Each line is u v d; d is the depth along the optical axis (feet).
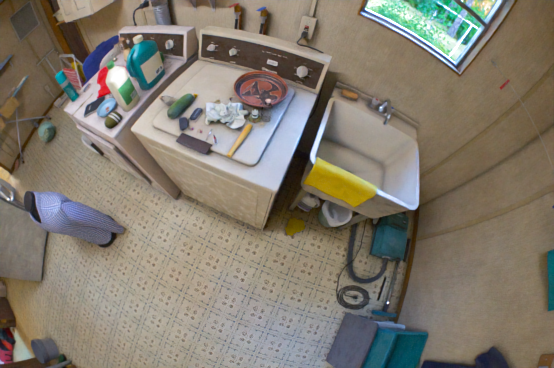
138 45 1.897
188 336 3.514
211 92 2.525
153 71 2.384
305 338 3.872
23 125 3.873
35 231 2.855
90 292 3.311
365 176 3.884
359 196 2.747
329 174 2.595
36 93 4.075
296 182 5.548
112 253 3.965
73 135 5.114
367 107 3.224
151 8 2.534
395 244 4.404
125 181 4.836
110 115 2.082
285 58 2.578
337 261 4.791
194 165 2.419
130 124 2.382
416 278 4.274
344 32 2.398
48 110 5.345
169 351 3.215
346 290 4.491
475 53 1.500
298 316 4.109
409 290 4.289
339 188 2.832
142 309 3.557
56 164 4.515
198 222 4.745
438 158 3.649
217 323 3.794
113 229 3.626
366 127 3.446
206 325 3.726
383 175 3.943
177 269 4.185
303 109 2.674
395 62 2.452
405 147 3.368
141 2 2.455
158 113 2.287
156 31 2.523
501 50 1.112
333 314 4.197
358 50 2.579
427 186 4.634
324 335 3.937
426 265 4.140
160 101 2.453
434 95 2.544
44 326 1.990
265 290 4.300
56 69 4.735
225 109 2.232
